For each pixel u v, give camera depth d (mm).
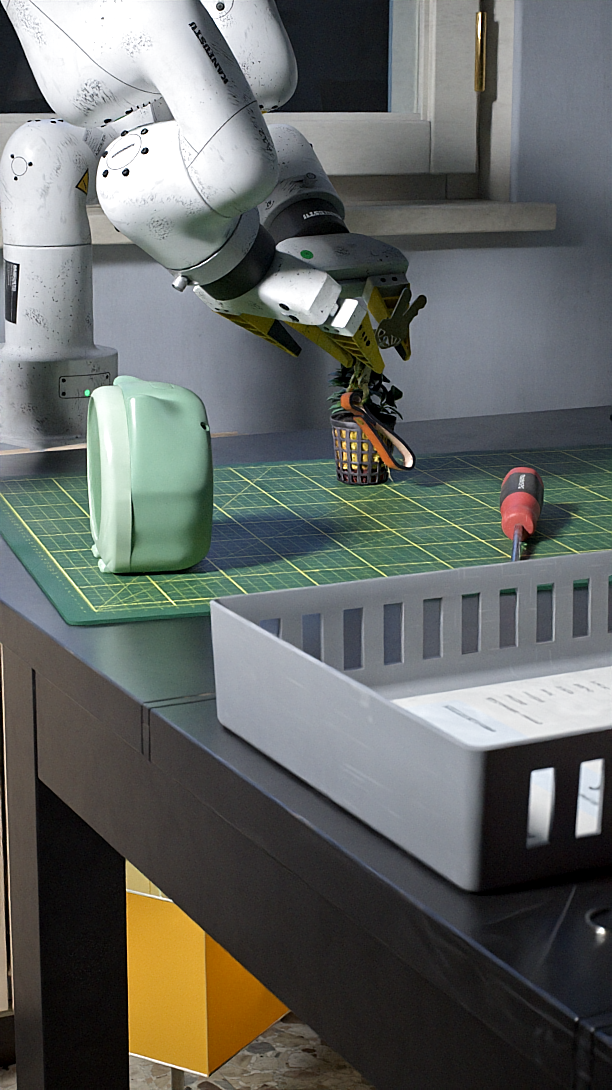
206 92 1280
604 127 2341
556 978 720
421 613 1048
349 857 836
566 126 2316
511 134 2292
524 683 1058
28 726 1228
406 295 1537
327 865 856
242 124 1297
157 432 1257
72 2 1282
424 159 2271
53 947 1256
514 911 779
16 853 1277
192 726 999
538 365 2368
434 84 2257
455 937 761
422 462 1675
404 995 816
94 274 2087
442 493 1551
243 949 962
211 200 1309
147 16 1270
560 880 809
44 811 1233
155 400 1262
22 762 1246
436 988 791
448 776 791
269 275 1395
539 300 2349
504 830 788
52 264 1742
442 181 2342
